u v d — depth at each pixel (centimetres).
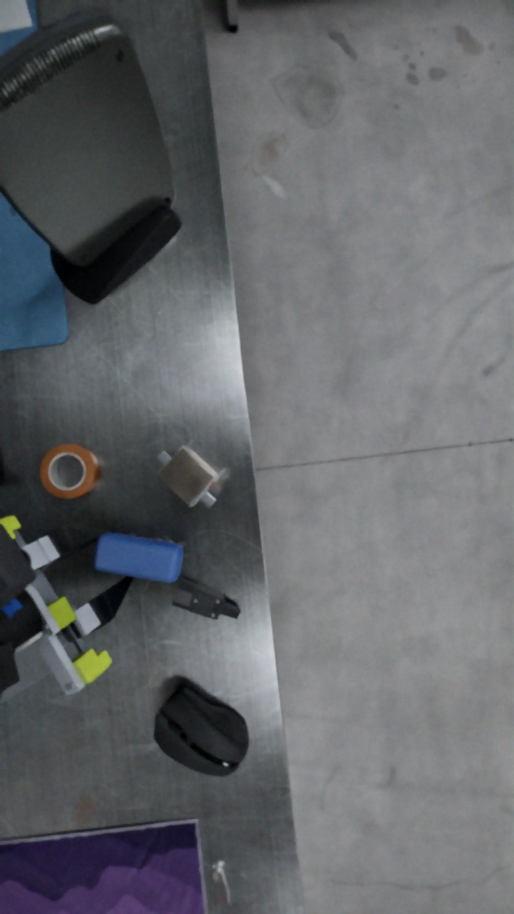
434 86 129.1
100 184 30.1
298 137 128.6
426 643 123.1
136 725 36.2
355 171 128.2
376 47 129.6
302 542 124.2
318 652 123.1
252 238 127.5
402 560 124.0
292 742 122.2
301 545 124.2
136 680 36.3
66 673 26.5
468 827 121.3
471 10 130.0
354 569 123.9
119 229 35.1
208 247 37.7
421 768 121.9
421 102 129.0
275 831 35.9
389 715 122.4
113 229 34.6
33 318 37.3
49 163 26.3
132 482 36.9
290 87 129.2
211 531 36.8
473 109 128.9
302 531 124.3
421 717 122.4
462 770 121.8
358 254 127.3
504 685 122.7
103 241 35.1
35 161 25.7
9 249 37.5
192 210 37.8
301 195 127.9
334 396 125.7
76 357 37.3
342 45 129.6
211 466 37.0
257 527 36.8
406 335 126.4
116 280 36.9
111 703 36.3
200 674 36.3
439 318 126.6
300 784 121.7
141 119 27.7
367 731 122.3
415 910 120.5
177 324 37.4
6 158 24.4
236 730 34.3
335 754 122.0
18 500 36.9
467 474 124.9
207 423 37.1
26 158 25.2
